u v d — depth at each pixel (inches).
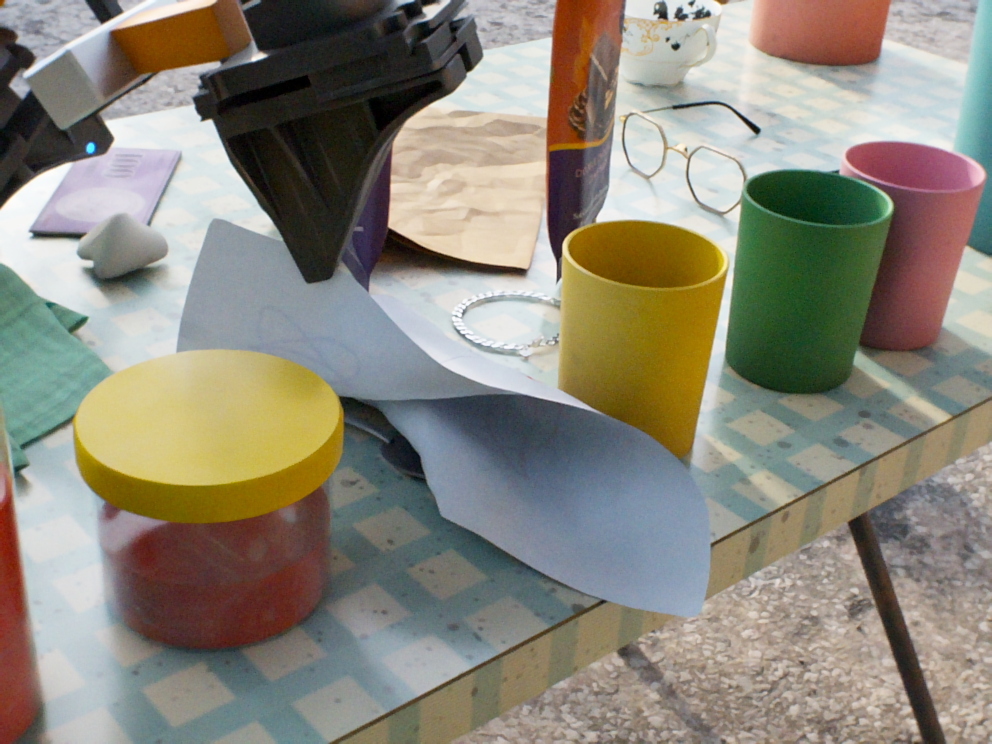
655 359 23.32
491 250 32.18
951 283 28.80
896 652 51.22
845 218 27.85
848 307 26.42
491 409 26.03
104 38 20.95
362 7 19.90
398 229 32.86
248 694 19.15
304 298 23.16
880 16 47.00
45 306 27.22
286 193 22.08
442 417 23.99
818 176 27.79
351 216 21.96
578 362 23.95
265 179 22.00
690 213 35.08
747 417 26.43
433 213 33.93
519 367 27.64
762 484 24.45
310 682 19.43
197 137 37.81
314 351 23.38
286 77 19.82
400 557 22.04
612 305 22.92
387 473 24.09
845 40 46.71
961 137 33.81
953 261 28.35
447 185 35.57
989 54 32.21
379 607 20.93
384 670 19.73
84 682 19.18
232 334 23.69
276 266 22.96
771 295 26.41
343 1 19.72
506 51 46.46
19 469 23.37
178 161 36.20
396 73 19.48
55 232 31.72
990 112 32.53
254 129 20.83
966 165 28.89
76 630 20.10
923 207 27.32
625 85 43.96
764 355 27.09
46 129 29.47
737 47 48.43
